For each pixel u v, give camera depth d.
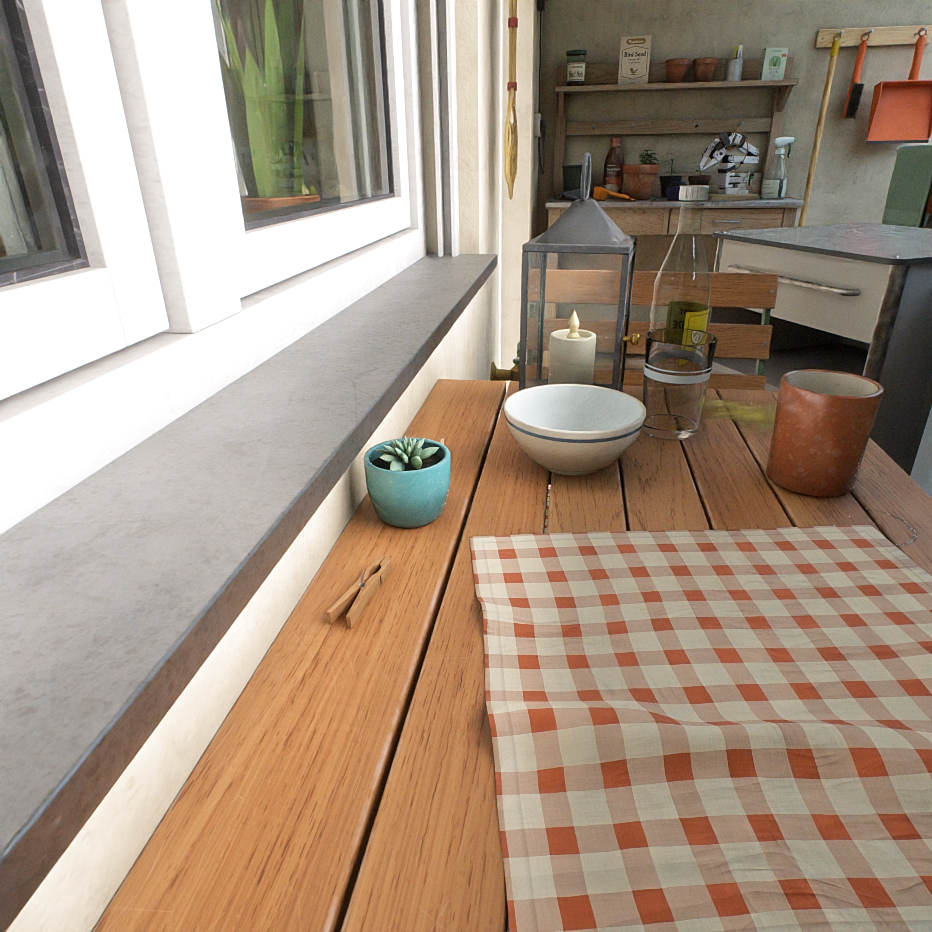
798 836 0.295
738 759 0.325
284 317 0.646
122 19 0.409
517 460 0.663
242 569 0.302
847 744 0.326
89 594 0.282
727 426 0.739
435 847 0.293
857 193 2.777
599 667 0.393
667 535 0.528
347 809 0.311
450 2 1.051
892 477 0.620
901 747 0.323
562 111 2.748
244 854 0.291
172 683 0.251
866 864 0.283
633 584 0.469
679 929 0.260
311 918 0.266
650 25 2.636
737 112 2.718
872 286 1.072
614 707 0.347
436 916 0.266
